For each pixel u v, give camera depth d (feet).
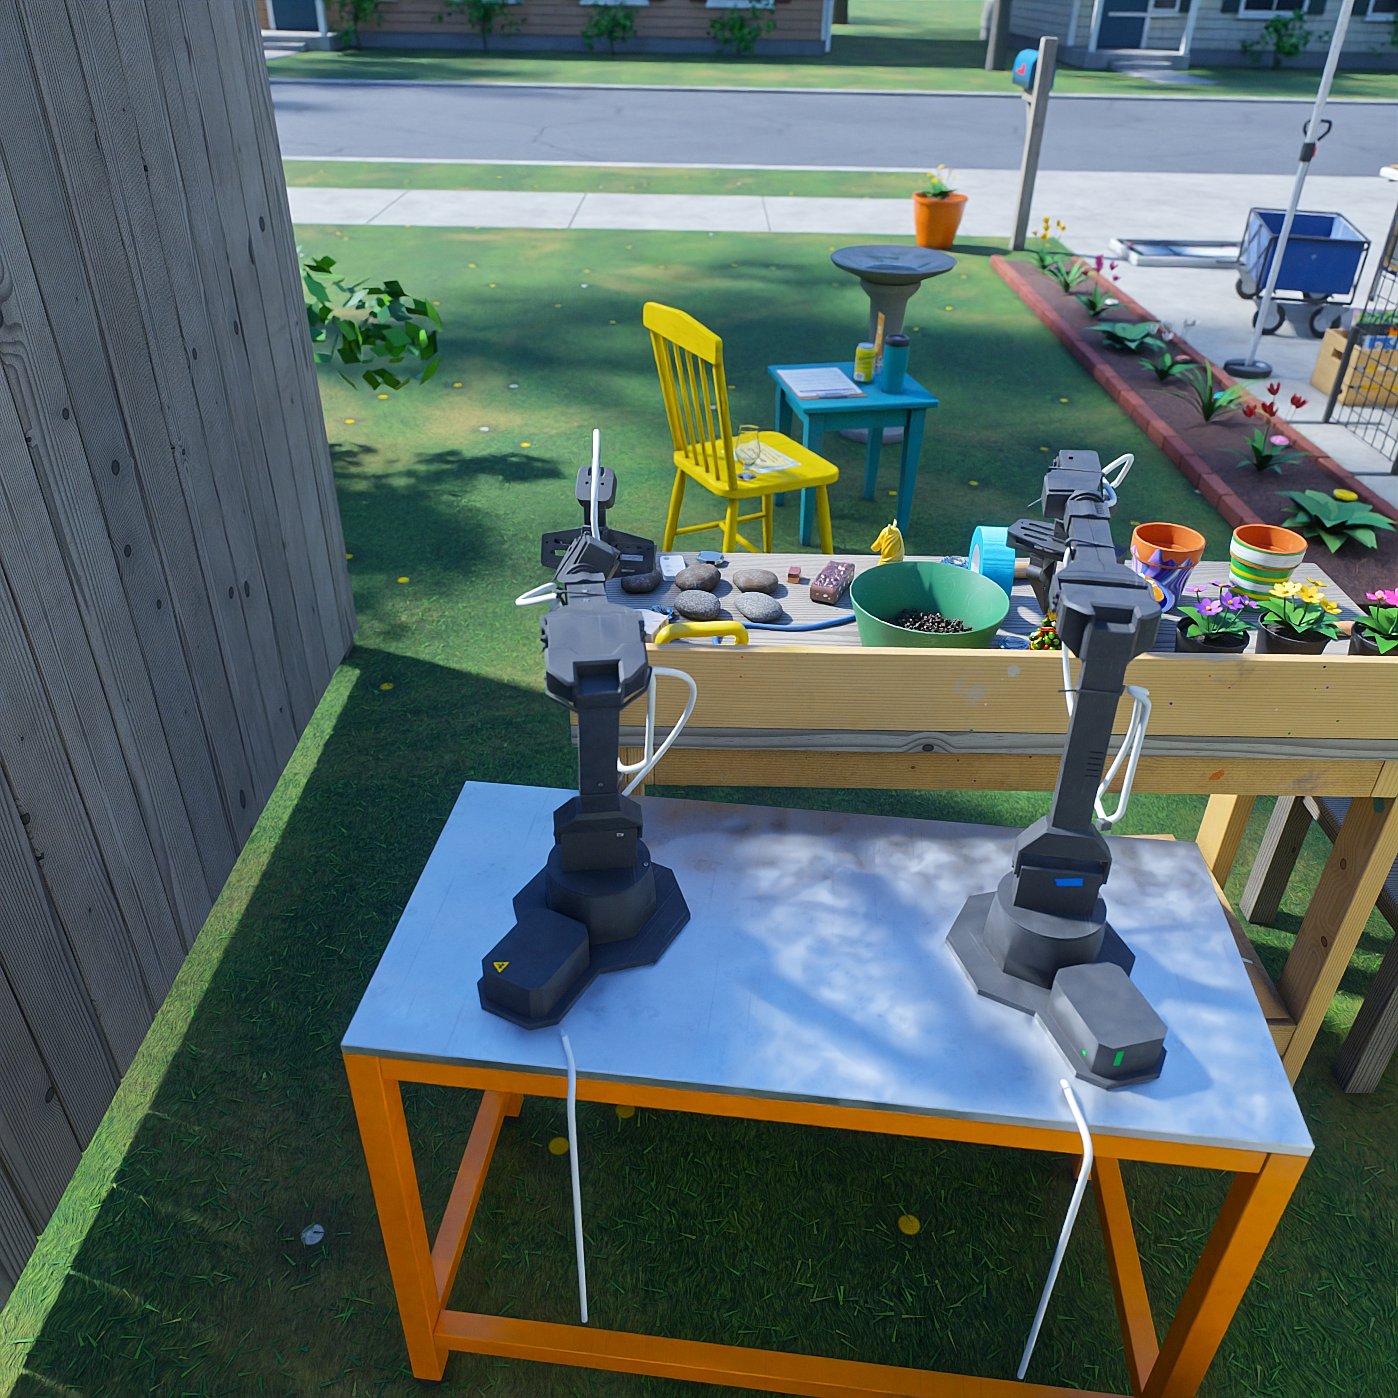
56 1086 5.861
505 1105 6.171
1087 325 20.858
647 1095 4.043
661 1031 4.148
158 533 6.851
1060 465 4.690
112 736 6.351
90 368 6.054
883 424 12.493
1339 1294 5.774
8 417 5.342
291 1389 5.312
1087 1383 5.391
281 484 8.863
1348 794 5.443
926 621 5.781
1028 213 26.308
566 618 3.686
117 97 6.283
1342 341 17.611
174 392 7.028
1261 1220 4.012
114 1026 6.430
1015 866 4.252
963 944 4.500
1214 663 4.928
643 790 7.248
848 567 6.264
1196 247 26.940
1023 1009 4.243
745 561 6.544
